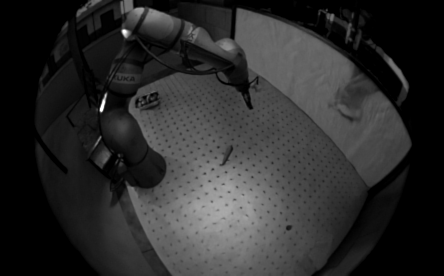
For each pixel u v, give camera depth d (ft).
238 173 2.792
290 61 3.440
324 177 2.694
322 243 1.772
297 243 1.935
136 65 1.470
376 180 2.096
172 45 1.512
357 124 2.428
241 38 4.501
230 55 1.732
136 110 3.678
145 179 2.374
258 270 1.680
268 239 2.043
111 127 1.534
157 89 4.183
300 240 1.963
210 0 5.590
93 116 5.961
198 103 3.835
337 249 1.905
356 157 2.650
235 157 3.032
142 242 3.955
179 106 3.765
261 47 4.025
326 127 3.293
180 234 2.071
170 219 2.217
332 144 3.195
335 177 2.671
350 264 0.925
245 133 3.380
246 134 3.316
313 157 2.990
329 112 3.059
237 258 1.848
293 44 3.084
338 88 2.583
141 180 2.364
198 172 2.780
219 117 3.577
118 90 1.446
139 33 1.192
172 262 1.724
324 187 2.559
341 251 1.676
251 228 2.181
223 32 5.271
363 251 0.911
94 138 5.182
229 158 2.972
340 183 2.572
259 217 2.331
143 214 2.203
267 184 2.663
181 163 2.871
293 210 2.337
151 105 3.717
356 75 2.028
